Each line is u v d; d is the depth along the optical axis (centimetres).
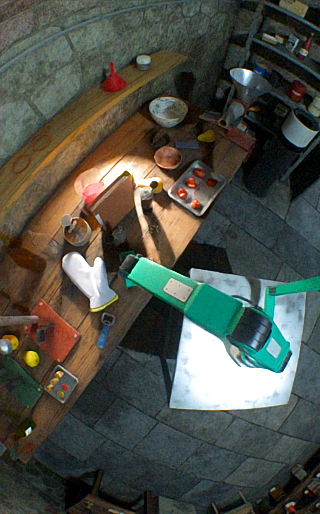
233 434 133.8
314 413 136.2
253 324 32.2
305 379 147.8
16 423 60.3
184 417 138.9
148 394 143.7
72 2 27.2
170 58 75.3
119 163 95.6
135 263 54.5
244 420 138.0
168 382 91.5
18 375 66.9
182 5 56.7
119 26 49.5
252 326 32.1
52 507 58.1
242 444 130.1
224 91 181.9
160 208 90.3
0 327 72.9
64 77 52.8
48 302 78.1
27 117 52.5
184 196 90.1
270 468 117.8
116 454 124.6
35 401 64.5
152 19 56.0
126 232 86.9
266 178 166.1
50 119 61.2
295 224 187.6
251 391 70.7
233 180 195.6
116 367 148.4
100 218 73.6
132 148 98.3
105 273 79.9
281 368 49.8
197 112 108.1
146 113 105.7
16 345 68.8
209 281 82.1
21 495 52.1
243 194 192.1
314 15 50.4
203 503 104.0
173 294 42.3
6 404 62.7
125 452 126.0
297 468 108.3
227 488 111.5
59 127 60.0
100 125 90.0
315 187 202.8
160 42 73.6
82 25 37.6
